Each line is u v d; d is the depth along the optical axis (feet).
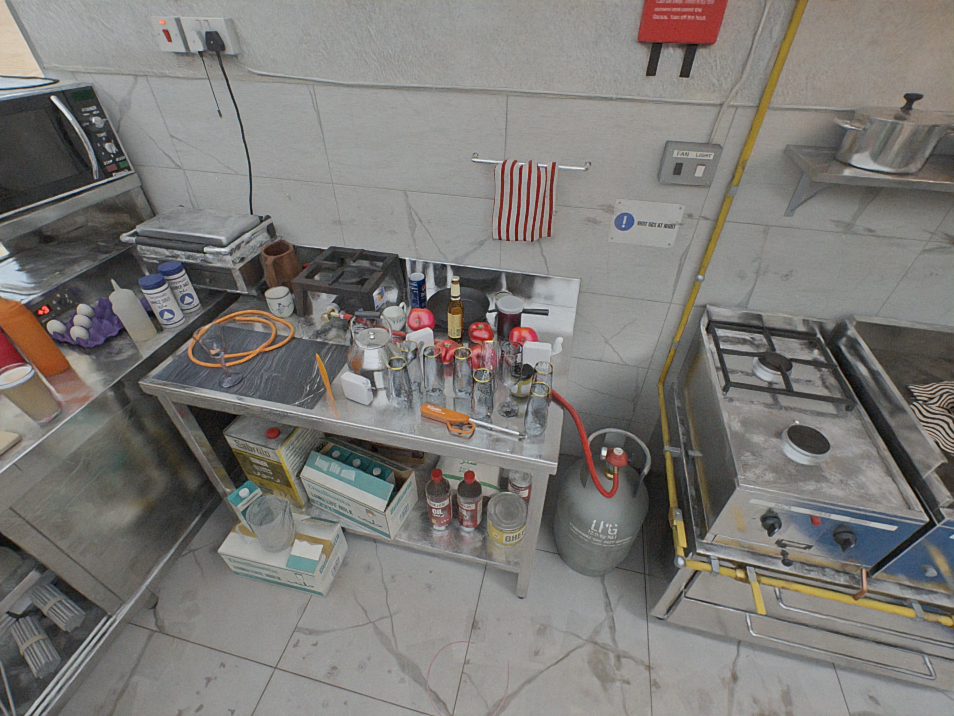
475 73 4.036
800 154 3.587
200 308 5.180
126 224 5.985
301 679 4.712
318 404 3.992
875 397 3.923
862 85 3.478
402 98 4.311
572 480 5.054
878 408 3.867
